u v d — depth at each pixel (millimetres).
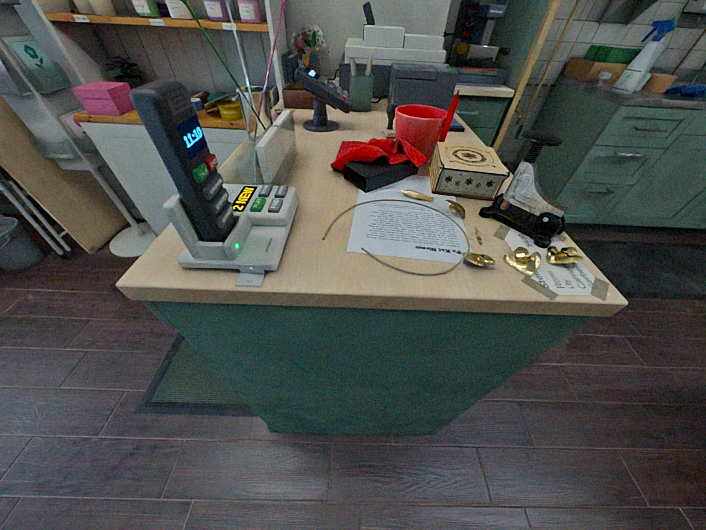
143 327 1243
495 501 850
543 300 300
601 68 1487
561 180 1668
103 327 1234
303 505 824
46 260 1524
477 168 422
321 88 603
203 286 292
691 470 932
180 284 292
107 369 1096
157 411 992
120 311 1300
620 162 1530
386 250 348
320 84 599
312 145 601
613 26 1544
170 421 972
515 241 375
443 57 863
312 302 307
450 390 546
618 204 1733
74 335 1199
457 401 603
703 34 1537
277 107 811
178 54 1147
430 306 310
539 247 367
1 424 940
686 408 1085
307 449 929
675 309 1467
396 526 799
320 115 672
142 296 303
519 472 908
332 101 622
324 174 500
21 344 1157
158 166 1189
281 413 703
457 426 1002
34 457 878
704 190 1648
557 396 1098
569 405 1074
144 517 789
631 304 1479
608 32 1564
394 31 820
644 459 950
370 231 377
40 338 1181
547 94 1805
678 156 1499
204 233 280
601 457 949
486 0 1478
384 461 914
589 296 306
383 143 498
